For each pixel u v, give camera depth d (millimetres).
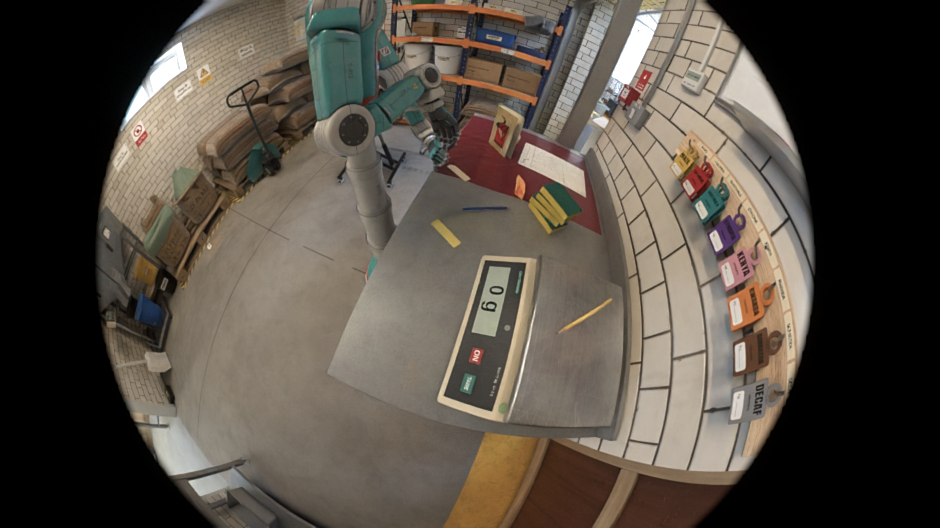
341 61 158
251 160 1397
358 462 736
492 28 1264
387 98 258
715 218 175
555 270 353
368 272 1181
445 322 399
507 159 690
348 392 957
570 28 927
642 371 288
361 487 636
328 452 723
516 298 357
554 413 234
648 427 188
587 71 1262
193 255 1029
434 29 1293
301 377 929
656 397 214
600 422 222
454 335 389
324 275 1277
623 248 491
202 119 778
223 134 904
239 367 808
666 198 339
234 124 979
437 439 898
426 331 386
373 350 353
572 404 241
